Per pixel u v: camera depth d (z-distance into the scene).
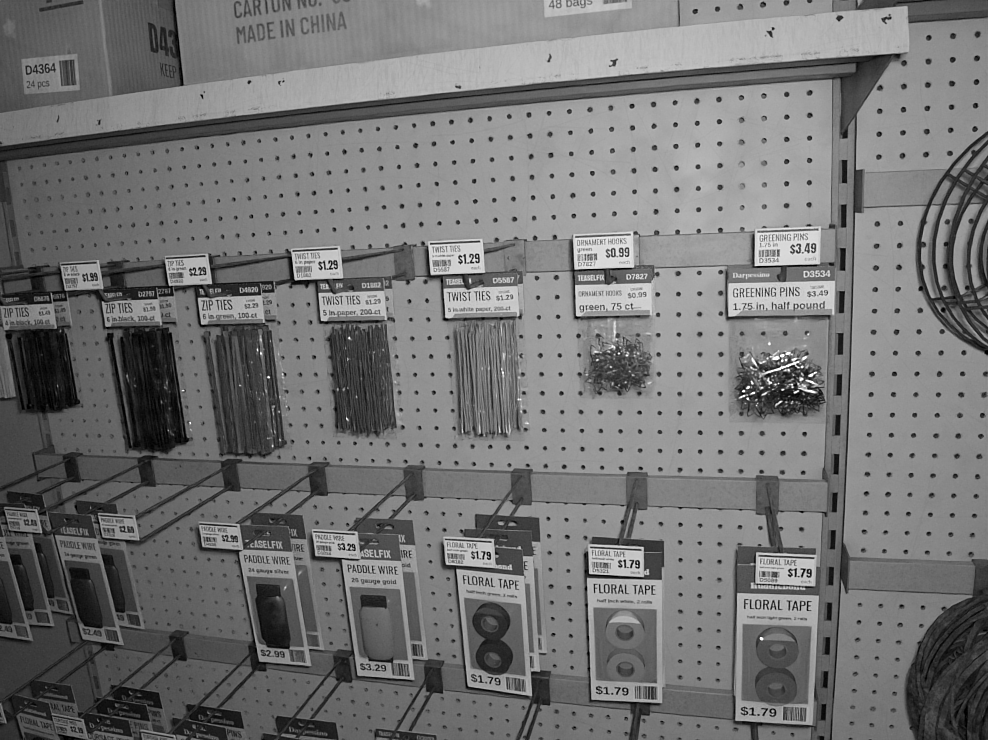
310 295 1.089
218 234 1.107
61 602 1.164
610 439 1.021
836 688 1.012
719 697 1.011
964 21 0.817
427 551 1.127
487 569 0.868
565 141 0.955
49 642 1.465
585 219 0.969
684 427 0.992
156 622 1.298
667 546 1.031
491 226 1.002
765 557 0.716
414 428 1.091
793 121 0.884
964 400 0.898
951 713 0.685
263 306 0.909
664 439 1.002
